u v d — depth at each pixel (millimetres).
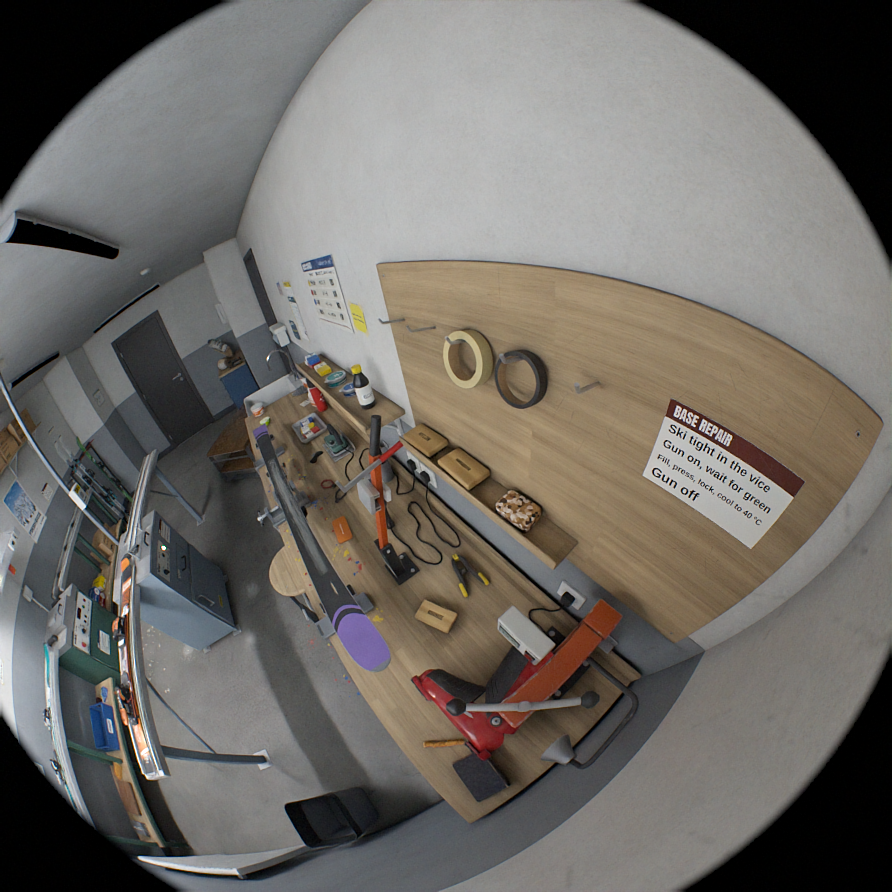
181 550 1624
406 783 973
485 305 448
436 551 1072
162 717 1109
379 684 746
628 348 294
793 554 169
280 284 1628
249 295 3003
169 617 1298
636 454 358
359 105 323
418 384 794
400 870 232
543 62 111
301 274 1175
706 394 233
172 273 2476
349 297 893
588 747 461
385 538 881
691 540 323
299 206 802
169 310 3070
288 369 3663
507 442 606
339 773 1020
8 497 742
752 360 169
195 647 1516
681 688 334
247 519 2582
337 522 1233
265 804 782
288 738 1174
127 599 975
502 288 400
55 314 704
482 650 785
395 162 393
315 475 1490
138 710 546
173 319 3181
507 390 483
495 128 233
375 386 1135
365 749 1140
